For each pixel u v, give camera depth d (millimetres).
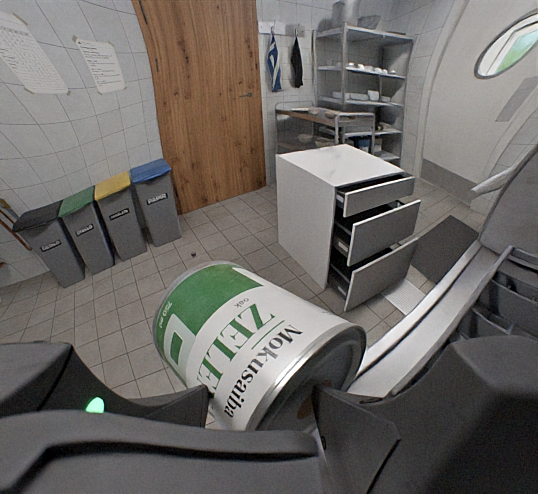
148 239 2237
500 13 1873
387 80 2768
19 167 1486
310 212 1539
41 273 1916
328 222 1410
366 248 1369
